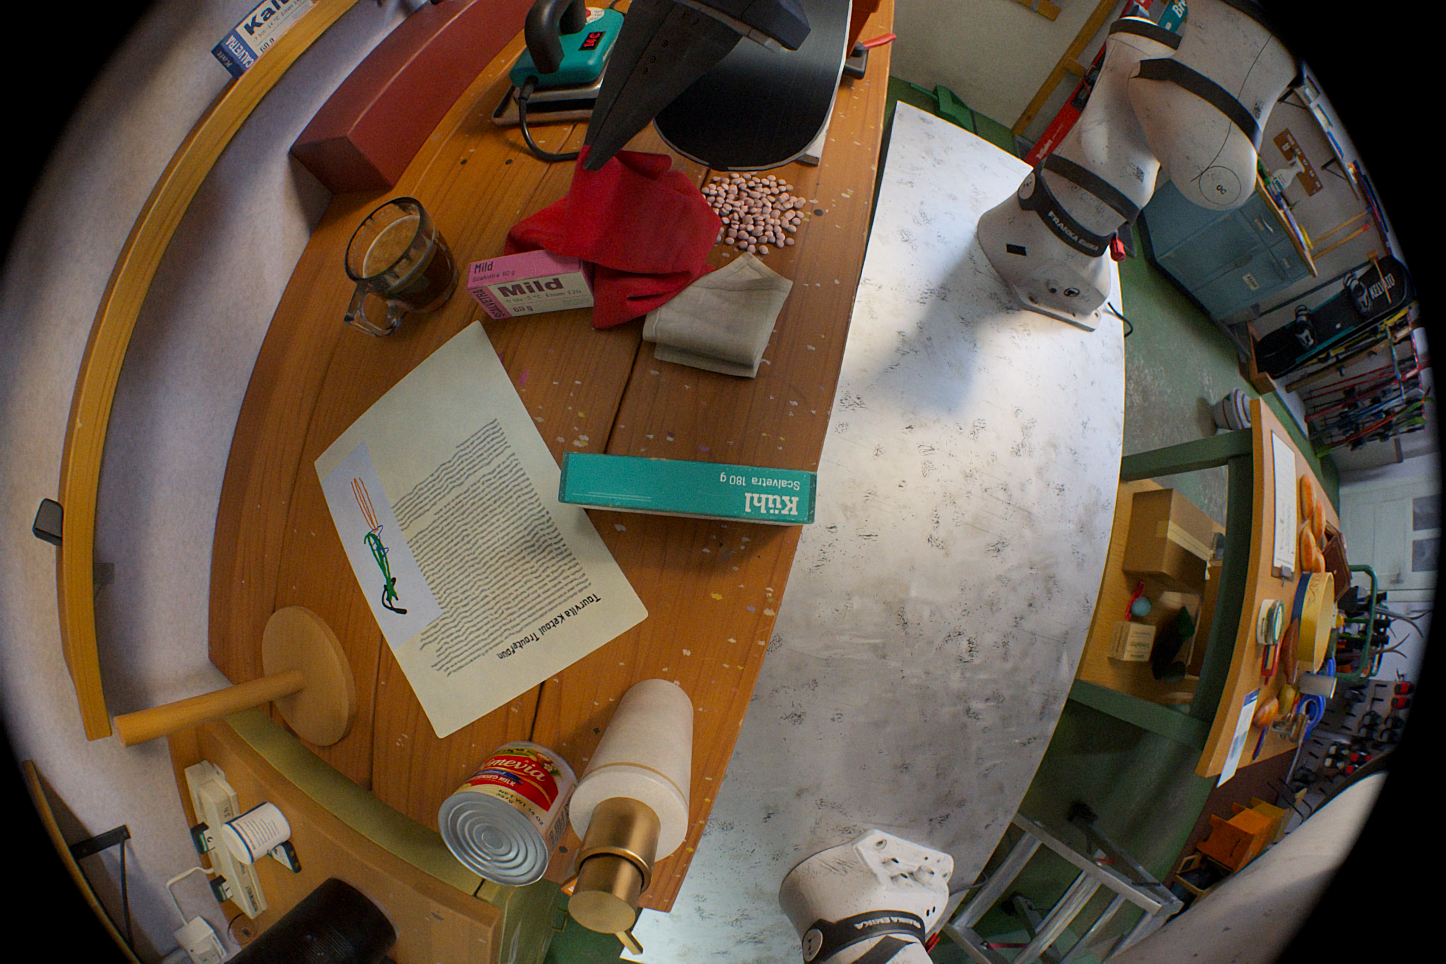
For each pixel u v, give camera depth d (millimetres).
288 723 298
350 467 334
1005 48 942
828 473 442
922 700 422
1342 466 1118
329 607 325
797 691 424
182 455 269
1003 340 456
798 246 351
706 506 264
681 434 337
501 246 353
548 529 330
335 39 217
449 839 225
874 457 444
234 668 316
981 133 1327
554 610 325
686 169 359
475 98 374
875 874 343
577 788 177
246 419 341
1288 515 424
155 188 115
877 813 410
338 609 325
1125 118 203
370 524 330
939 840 405
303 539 330
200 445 294
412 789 310
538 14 244
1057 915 579
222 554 327
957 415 448
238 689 220
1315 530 405
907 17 1012
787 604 432
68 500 81
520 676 321
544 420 338
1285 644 383
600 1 395
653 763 192
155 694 217
